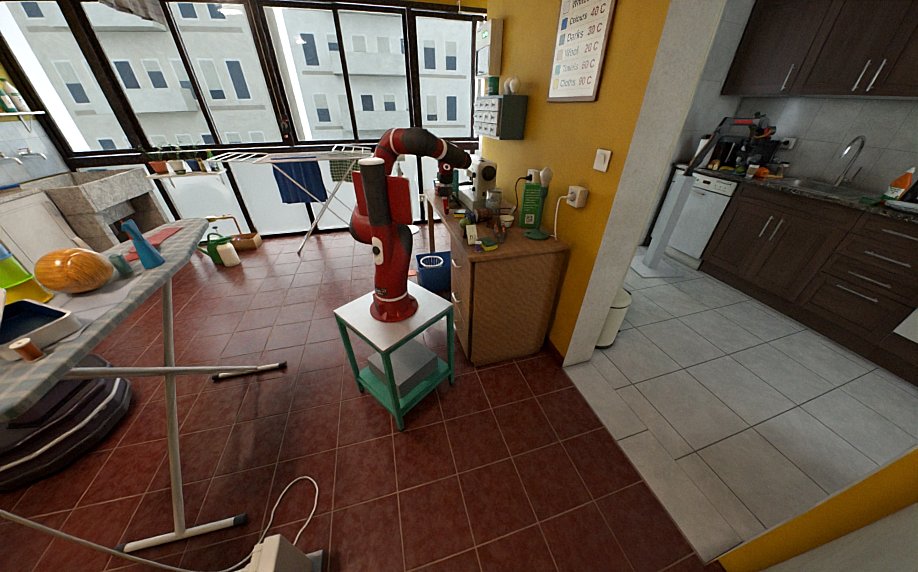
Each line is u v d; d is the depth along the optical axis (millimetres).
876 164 1823
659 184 1520
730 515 1037
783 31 1956
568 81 1232
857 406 1423
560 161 1399
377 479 1153
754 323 2023
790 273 1987
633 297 2300
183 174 2548
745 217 2211
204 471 1158
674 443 1281
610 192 1121
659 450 1255
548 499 1096
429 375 1432
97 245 2175
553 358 1731
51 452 1075
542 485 1139
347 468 1187
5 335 592
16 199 1692
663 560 932
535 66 1472
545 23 1334
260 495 1092
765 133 1955
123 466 1159
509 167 1952
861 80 1644
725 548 953
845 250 1695
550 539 989
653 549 959
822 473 1150
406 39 2661
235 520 994
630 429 1342
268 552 717
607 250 1250
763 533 799
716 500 1082
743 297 2313
